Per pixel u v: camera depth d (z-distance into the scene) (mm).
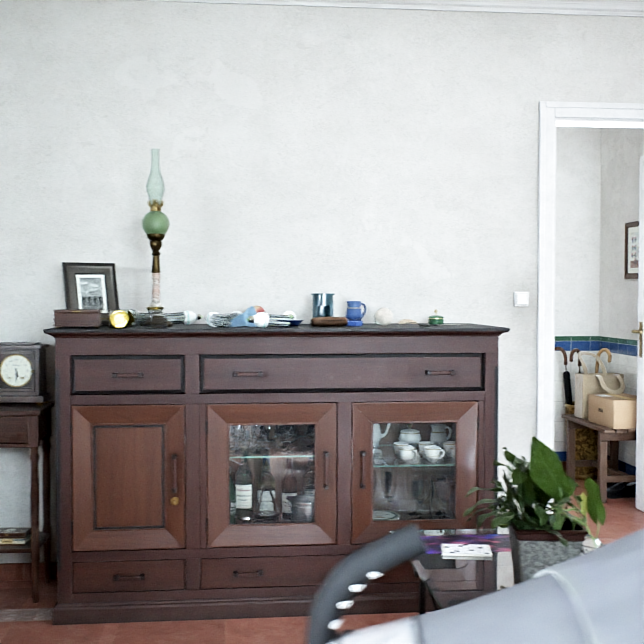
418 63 4127
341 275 4124
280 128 4074
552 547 2416
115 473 3514
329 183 4105
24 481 4013
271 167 4076
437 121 4145
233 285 4077
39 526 4026
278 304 4100
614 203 6196
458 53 4144
